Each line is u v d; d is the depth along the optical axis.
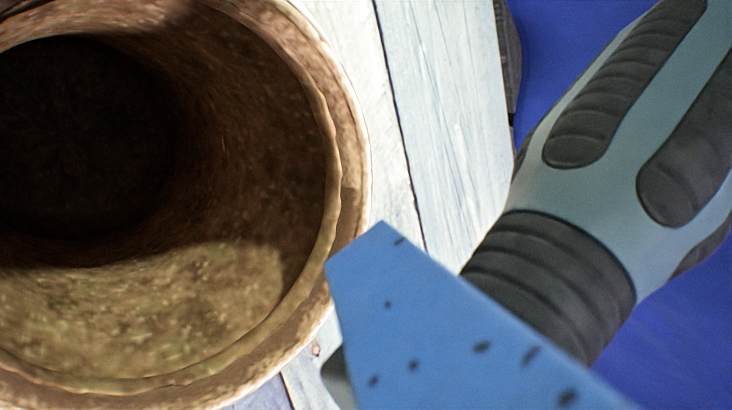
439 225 0.532
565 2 0.484
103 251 0.238
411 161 0.494
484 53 0.526
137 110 0.334
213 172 0.231
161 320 0.180
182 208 0.246
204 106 0.223
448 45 0.495
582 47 0.500
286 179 0.192
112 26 0.185
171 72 0.225
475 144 0.542
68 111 0.313
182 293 0.192
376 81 0.454
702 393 0.540
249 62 0.178
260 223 0.198
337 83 0.135
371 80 0.451
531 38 0.541
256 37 0.166
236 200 0.211
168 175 0.334
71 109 0.314
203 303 0.186
